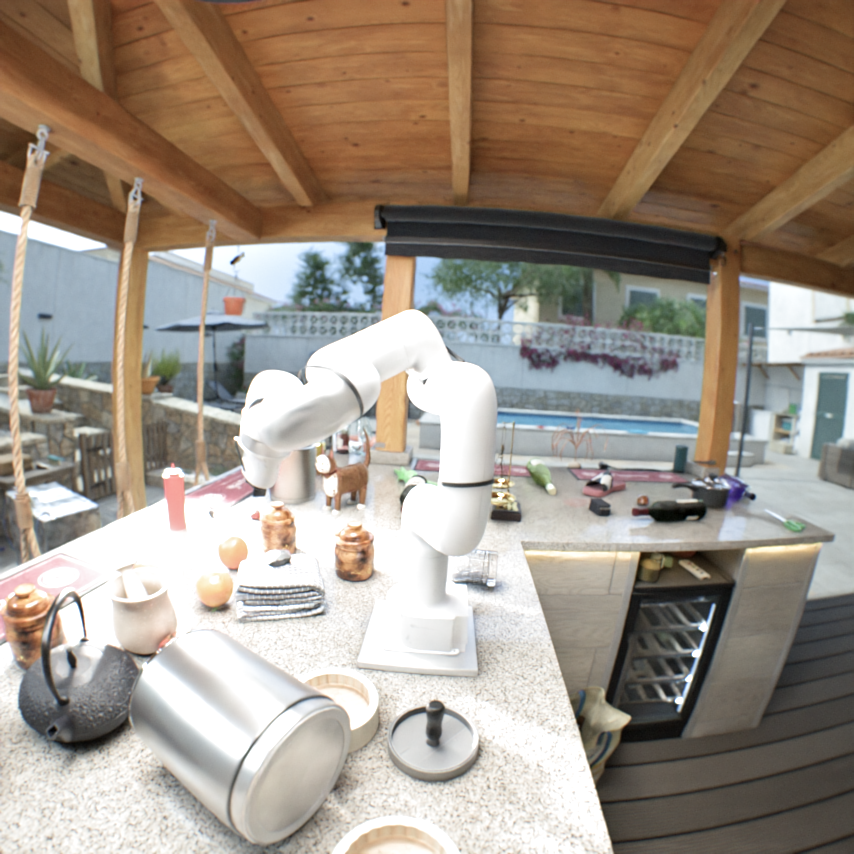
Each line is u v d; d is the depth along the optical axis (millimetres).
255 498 1352
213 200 1536
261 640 623
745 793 899
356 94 1363
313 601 720
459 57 1013
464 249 1897
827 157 1167
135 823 255
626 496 1619
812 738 1043
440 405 541
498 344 10825
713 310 1928
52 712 306
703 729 1200
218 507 1213
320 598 731
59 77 689
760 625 1154
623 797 993
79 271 7068
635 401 10679
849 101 910
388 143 1679
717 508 1438
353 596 809
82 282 7202
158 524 1023
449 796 361
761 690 1172
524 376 10884
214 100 1337
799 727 1118
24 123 699
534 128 1502
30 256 5763
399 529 1203
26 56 578
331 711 345
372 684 501
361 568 869
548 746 436
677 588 1162
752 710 1180
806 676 1405
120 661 415
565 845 291
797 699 1275
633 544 1136
